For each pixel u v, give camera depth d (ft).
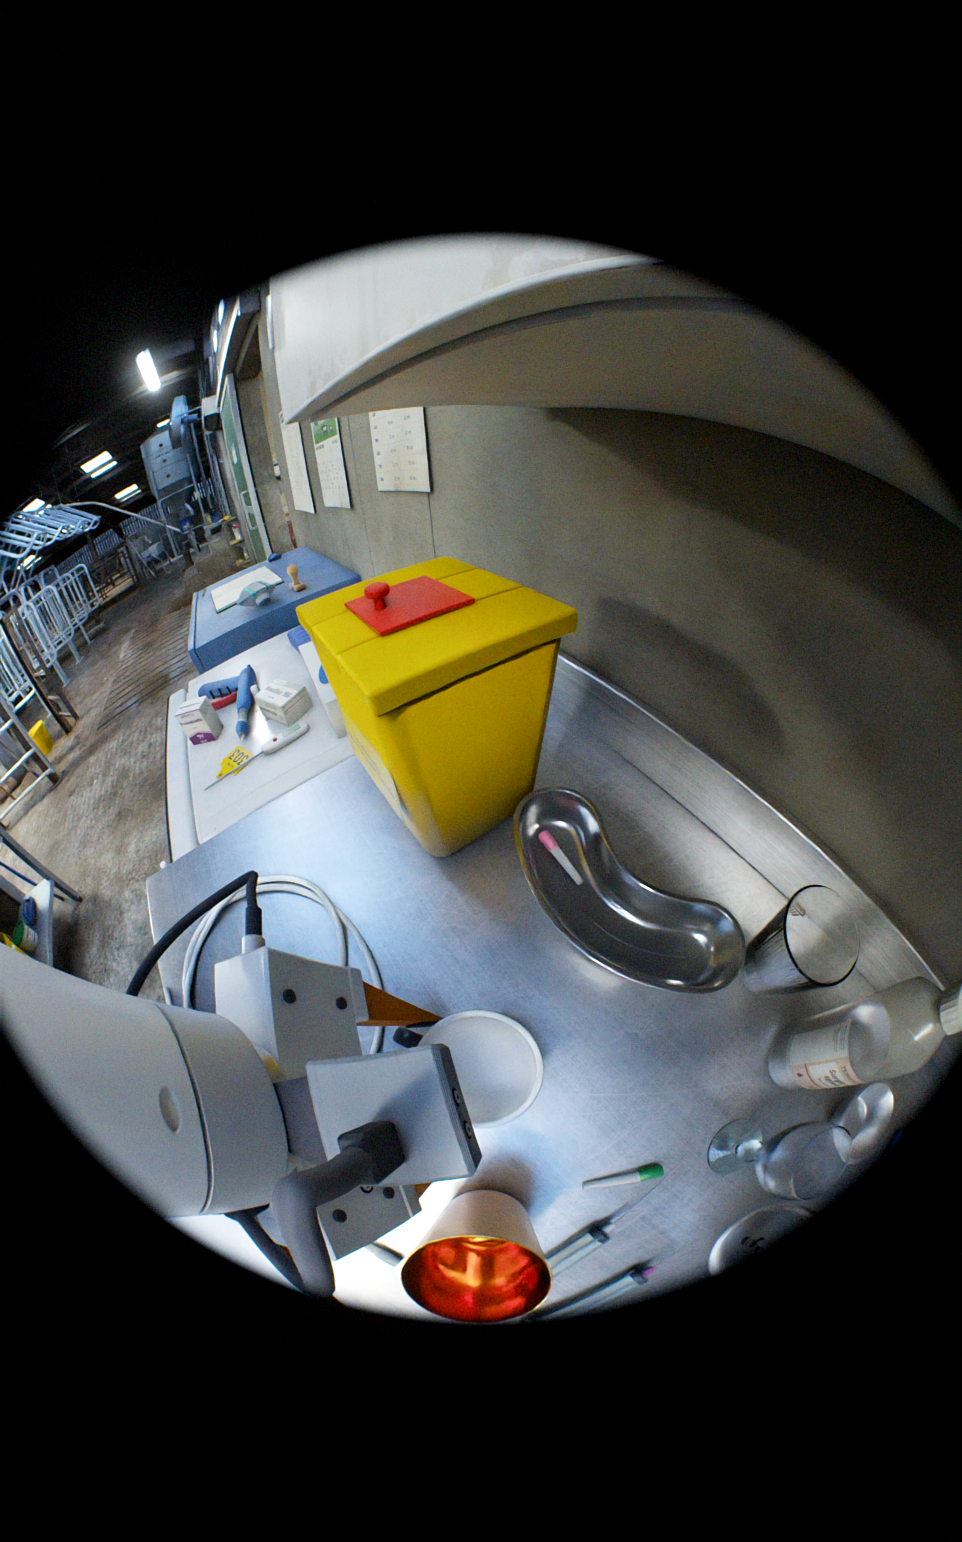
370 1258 0.387
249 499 6.046
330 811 1.353
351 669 0.675
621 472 0.847
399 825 1.305
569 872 1.133
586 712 1.519
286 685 1.949
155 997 3.128
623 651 1.258
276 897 1.126
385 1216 0.256
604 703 1.404
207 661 2.587
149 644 10.331
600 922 1.050
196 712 1.735
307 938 1.038
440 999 0.928
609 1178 0.555
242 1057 0.253
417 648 0.707
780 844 0.980
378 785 1.136
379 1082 0.226
